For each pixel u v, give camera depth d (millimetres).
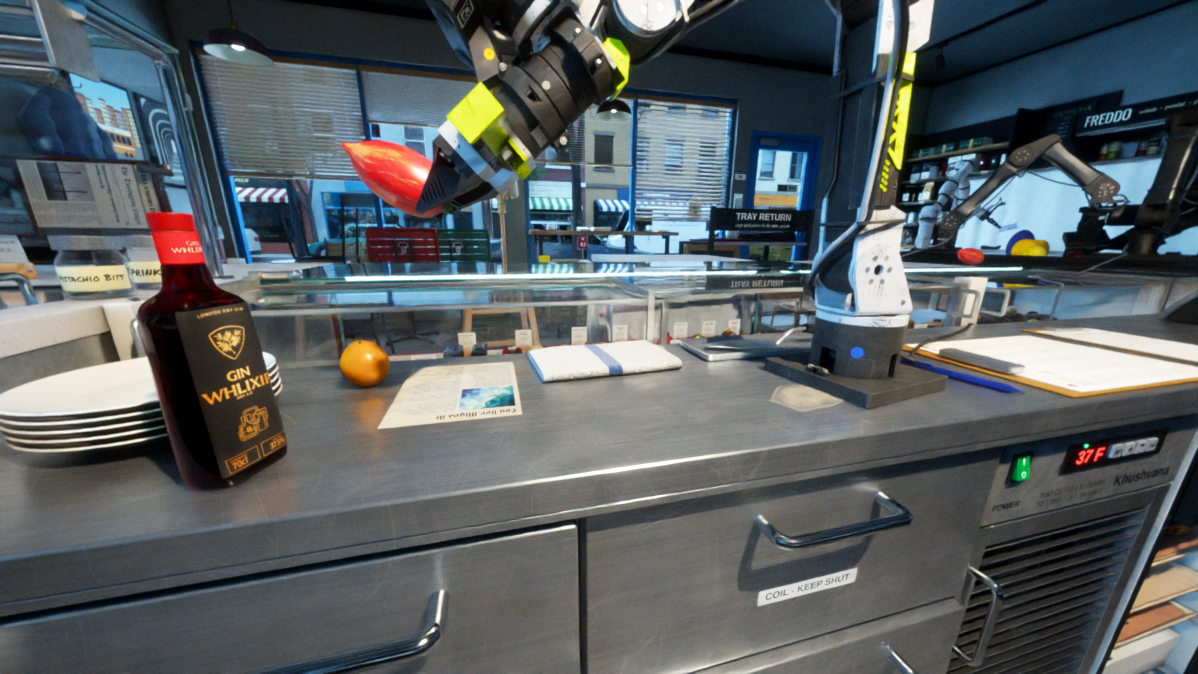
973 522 472
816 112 4855
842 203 444
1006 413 413
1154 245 1175
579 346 595
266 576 266
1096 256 1261
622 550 347
